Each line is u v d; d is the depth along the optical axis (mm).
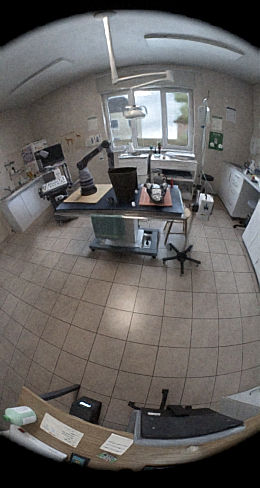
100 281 1544
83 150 2653
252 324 890
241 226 1840
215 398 469
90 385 731
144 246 1854
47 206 3125
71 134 2376
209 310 1143
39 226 2536
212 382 612
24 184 2353
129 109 1902
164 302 1293
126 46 494
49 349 966
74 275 1628
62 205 1397
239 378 534
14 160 2153
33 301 1367
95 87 1527
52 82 1140
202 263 1563
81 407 438
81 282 1549
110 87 1496
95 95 1672
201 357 828
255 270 1230
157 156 2153
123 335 1092
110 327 1157
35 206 2725
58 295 1432
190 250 1684
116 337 1082
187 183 2731
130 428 251
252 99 869
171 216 1132
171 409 314
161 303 1288
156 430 134
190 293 1317
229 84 871
